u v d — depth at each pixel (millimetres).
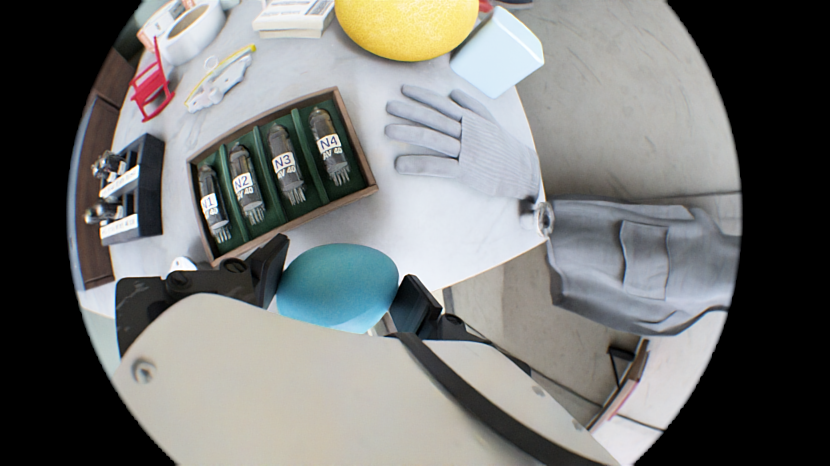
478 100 226
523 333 521
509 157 212
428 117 178
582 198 274
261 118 128
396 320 106
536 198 239
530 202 239
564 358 341
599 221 239
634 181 185
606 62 151
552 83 300
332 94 153
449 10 93
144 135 56
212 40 100
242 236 133
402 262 188
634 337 151
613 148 216
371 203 179
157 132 86
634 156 174
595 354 245
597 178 270
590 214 257
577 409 220
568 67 242
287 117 146
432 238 198
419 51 138
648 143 135
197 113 113
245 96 135
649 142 132
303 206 153
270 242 75
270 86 145
